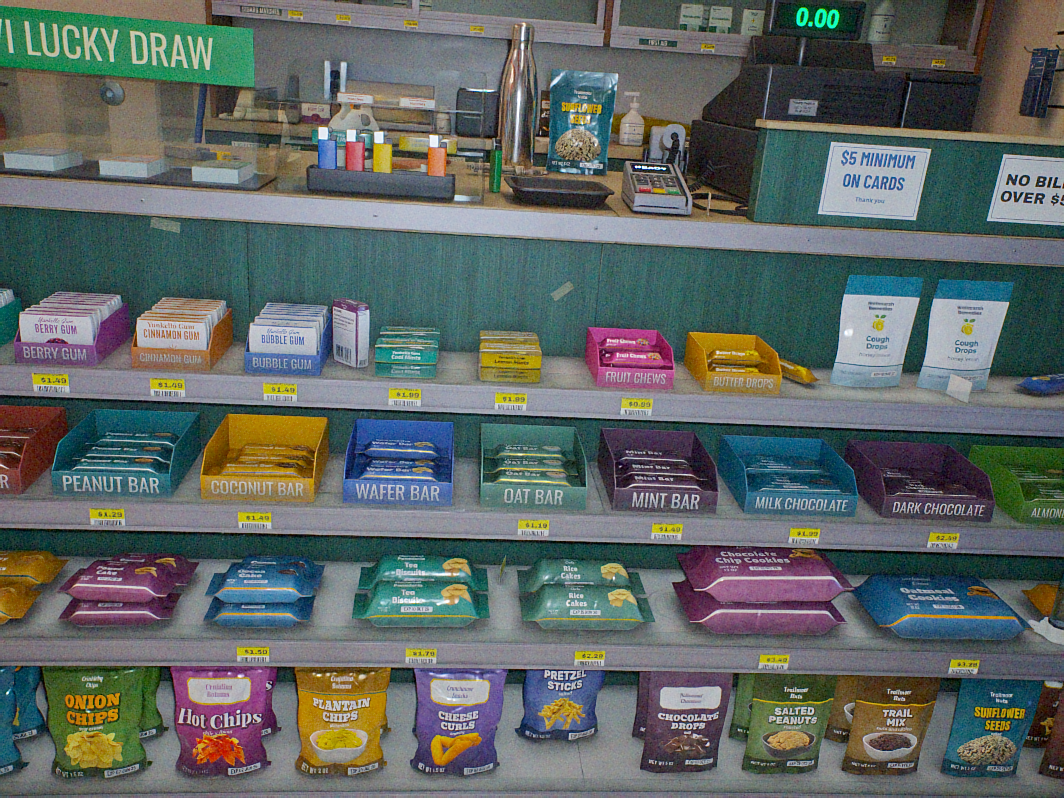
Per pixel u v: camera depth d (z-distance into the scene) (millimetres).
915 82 1460
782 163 1271
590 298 1363
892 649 1348
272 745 1395
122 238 1286
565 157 1785
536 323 1369
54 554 1433
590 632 1331
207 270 1309
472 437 1421
